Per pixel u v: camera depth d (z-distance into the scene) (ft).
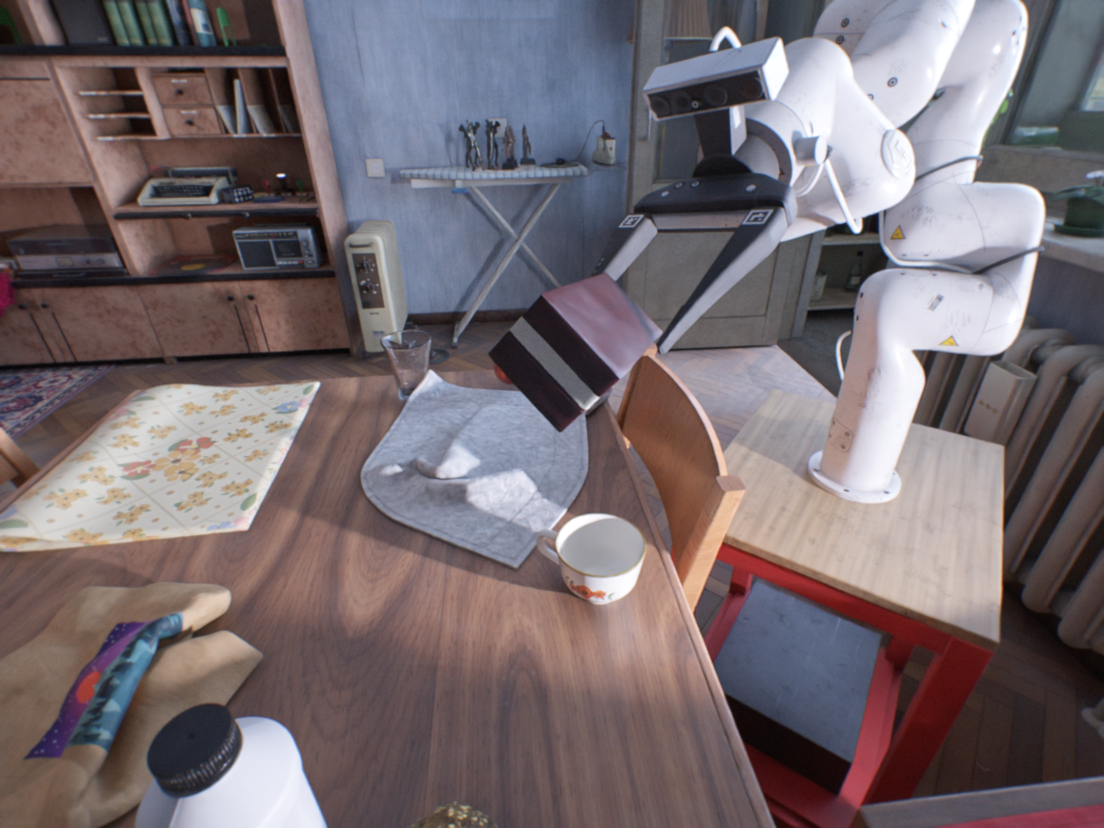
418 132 9.167
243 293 8.786
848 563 2.286
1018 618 4.728
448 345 9.890
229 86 8.389
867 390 2.428
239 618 1.778
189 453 2.570
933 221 2.192
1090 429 3.704
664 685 1.561
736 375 8.734
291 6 7.618
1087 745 3.829
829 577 2.236
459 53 8.694
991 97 2.134
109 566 1.982
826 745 3.026
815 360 9.097
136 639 1.501
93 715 1.358
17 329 8.699
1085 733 3.898
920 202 2.216
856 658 3.480
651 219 1.373
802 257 9.109
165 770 0.812
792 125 1.302
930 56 1.655
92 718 1.353
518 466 2.434
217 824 0.846
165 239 9.287
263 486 2.350
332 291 8.918
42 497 2.194
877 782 2.553
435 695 1.543
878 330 2.285
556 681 1.575
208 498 2.286
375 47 8.544
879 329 2.281
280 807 0.899
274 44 8.330
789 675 3.383
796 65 1.383
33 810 1.312
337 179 9.245
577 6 8.562
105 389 8.554
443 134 9.220
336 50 8.511
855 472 2.609
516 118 9.219
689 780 1.349
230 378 8.839
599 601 1.728
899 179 1.460
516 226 10.071
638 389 2.855
